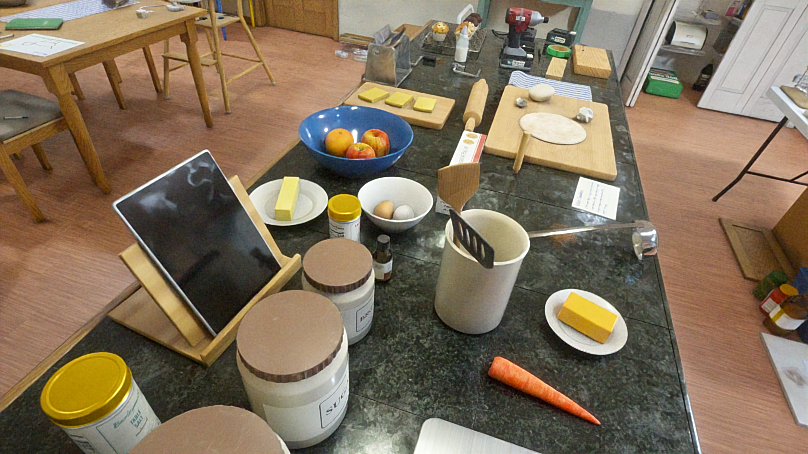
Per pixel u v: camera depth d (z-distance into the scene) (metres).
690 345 1.889
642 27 3.829
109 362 0.474
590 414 0.616
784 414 1.668
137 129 2.905
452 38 2.025
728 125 3.837
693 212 2.706
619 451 0.587
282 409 0.482
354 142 1.079
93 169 2.232
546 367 0.680
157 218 0.586
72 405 0.435
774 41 3.621
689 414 0.639
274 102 3.406
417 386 0.636
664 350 0.726
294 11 4.728
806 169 3.300
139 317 0.673
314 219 0.912
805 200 2.395
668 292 2.133
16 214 2.163
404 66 1.614
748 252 2.418
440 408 0.613
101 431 0.456
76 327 1.696
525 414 0.617
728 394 1.715
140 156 2.658
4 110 2.035
